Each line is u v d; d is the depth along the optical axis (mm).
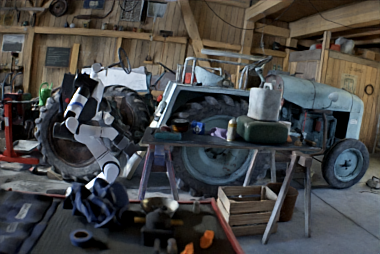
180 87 2371
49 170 2369
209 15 5940
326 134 3928
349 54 5512
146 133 1968
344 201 3152
